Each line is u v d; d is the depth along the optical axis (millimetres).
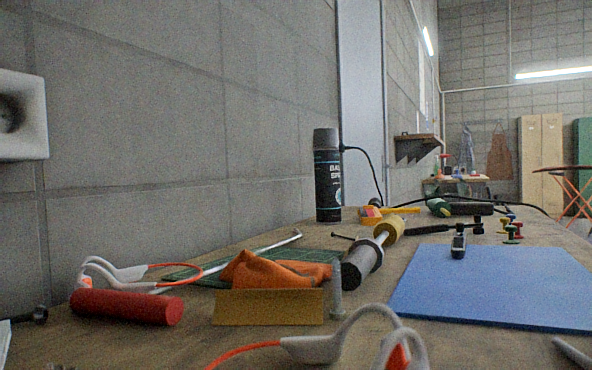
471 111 7774
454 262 548
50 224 464
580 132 6797
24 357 316
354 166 1758
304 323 358
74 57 497
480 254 590
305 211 1205
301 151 1184
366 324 355
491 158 7627
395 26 2905
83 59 508
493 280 457
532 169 7027
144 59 606
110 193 543
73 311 422
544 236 730
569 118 7180
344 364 284
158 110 632
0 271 413
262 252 657
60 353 321
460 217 1034
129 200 574
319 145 985
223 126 802
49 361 308
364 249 494
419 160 3946
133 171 582
